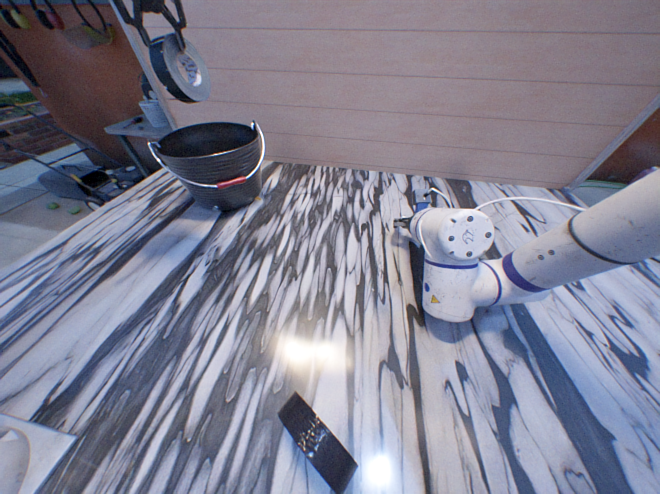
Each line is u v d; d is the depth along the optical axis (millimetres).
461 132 830
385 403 387
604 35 594
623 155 2359
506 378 416
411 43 679
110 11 1448
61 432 349
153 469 327
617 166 2444
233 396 392
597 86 668
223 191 708
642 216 237
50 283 560
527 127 778
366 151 954
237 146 867
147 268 598
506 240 689
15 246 1755
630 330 485
